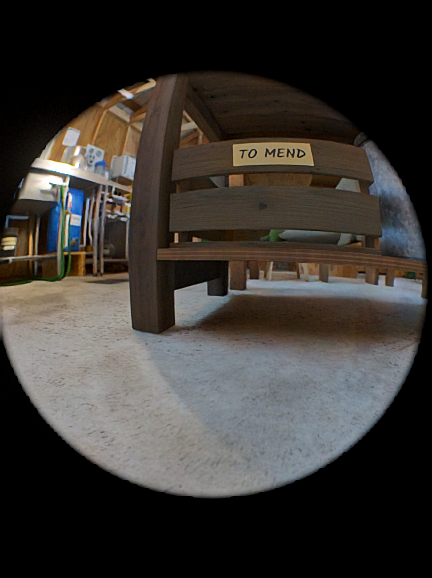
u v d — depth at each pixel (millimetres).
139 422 136
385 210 310
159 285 352
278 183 1082
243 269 886
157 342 319
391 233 307
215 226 318
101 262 1648
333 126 487
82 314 446
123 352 271
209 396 183
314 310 528
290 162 266
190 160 318
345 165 235
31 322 330
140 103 2089
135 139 2615
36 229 1334
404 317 373
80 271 1584
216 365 250
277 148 269
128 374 213
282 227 285
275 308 564
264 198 288
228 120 596
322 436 109
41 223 1487
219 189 309
